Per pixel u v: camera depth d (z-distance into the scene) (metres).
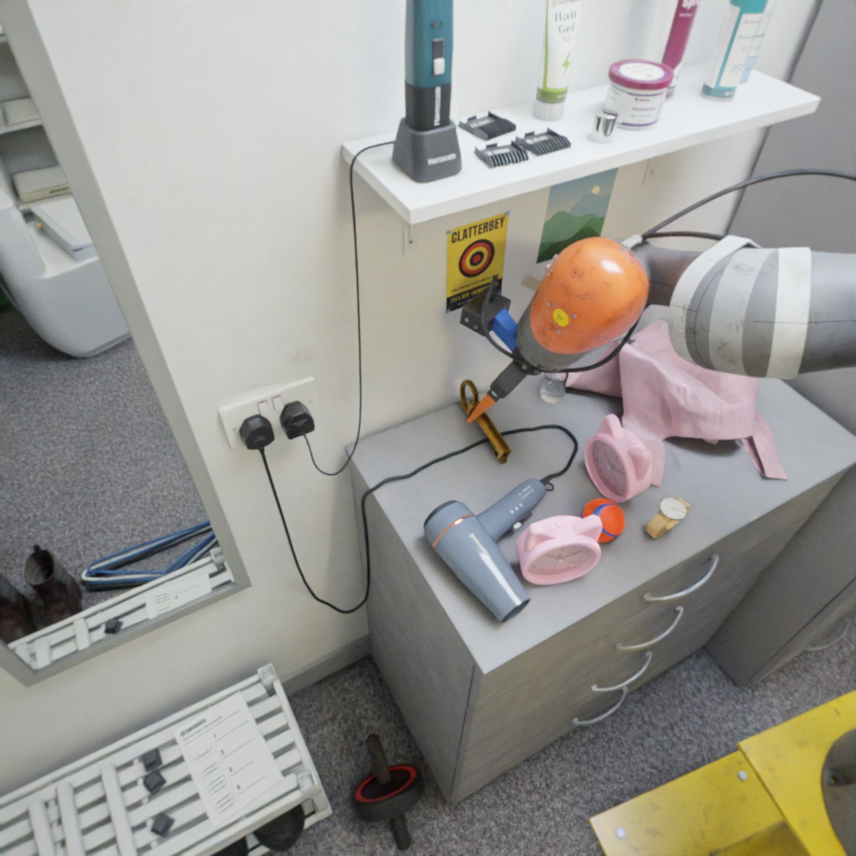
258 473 1.055
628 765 1.573
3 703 1.127
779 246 1.145
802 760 0.929
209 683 1.445
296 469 1.097
